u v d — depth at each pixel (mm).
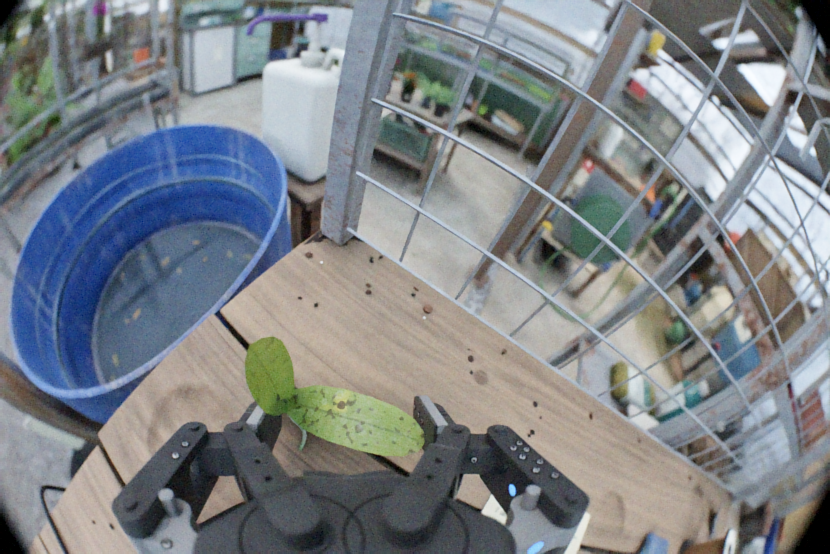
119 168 334
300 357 165
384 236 1515
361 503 58
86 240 295
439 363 192
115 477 63
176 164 452
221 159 484
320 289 202
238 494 99
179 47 1790
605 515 129
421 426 125
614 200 1162
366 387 166
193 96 2195
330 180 194
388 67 138
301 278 203
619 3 1132
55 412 113
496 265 1646
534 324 1427
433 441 106
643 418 451
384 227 1563
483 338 217
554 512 51
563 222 1449
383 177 1906
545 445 167
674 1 650
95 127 545
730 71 744
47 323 155
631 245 1225
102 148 1260
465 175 2324
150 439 93
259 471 56
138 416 96
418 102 1647
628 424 194
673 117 2053
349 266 224
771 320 54
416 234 1605
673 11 779
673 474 157
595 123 1068
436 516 51
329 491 61
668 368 1574
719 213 285
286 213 362
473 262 1598
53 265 193
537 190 119
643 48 677
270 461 62
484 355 207
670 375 1526
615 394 525
